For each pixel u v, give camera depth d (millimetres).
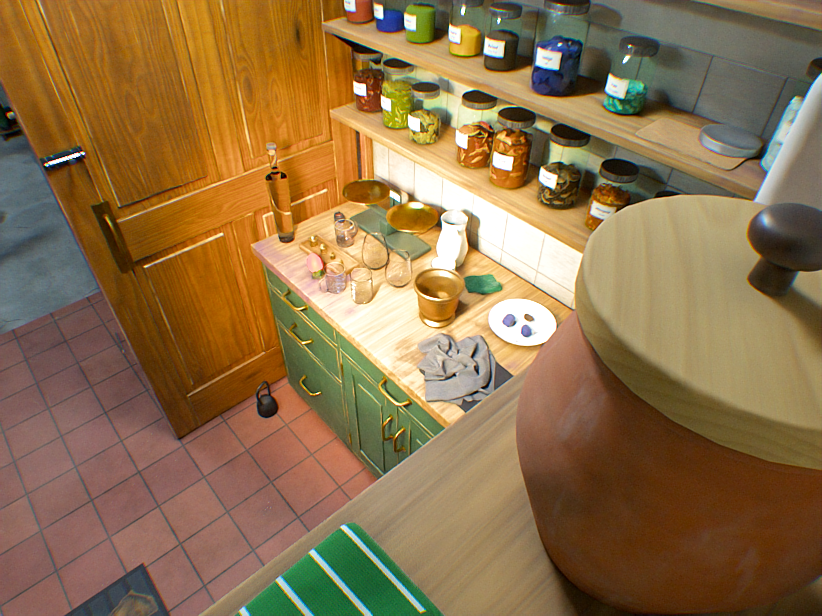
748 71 1045
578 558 240
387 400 1681
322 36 1802
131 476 2224
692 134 1076
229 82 1680
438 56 1419
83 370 2645
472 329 1627
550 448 228
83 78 1403
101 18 1357
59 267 3242
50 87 1359
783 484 175
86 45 1367
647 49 1051
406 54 1439
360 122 1775
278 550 2003
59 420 2428
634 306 186
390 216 1831
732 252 205
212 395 2346
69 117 1436
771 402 156
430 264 1855
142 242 1757
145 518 2092
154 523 2077
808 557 190
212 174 1810
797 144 283
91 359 2698
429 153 1615
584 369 214
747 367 165
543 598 291
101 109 1472
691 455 182
